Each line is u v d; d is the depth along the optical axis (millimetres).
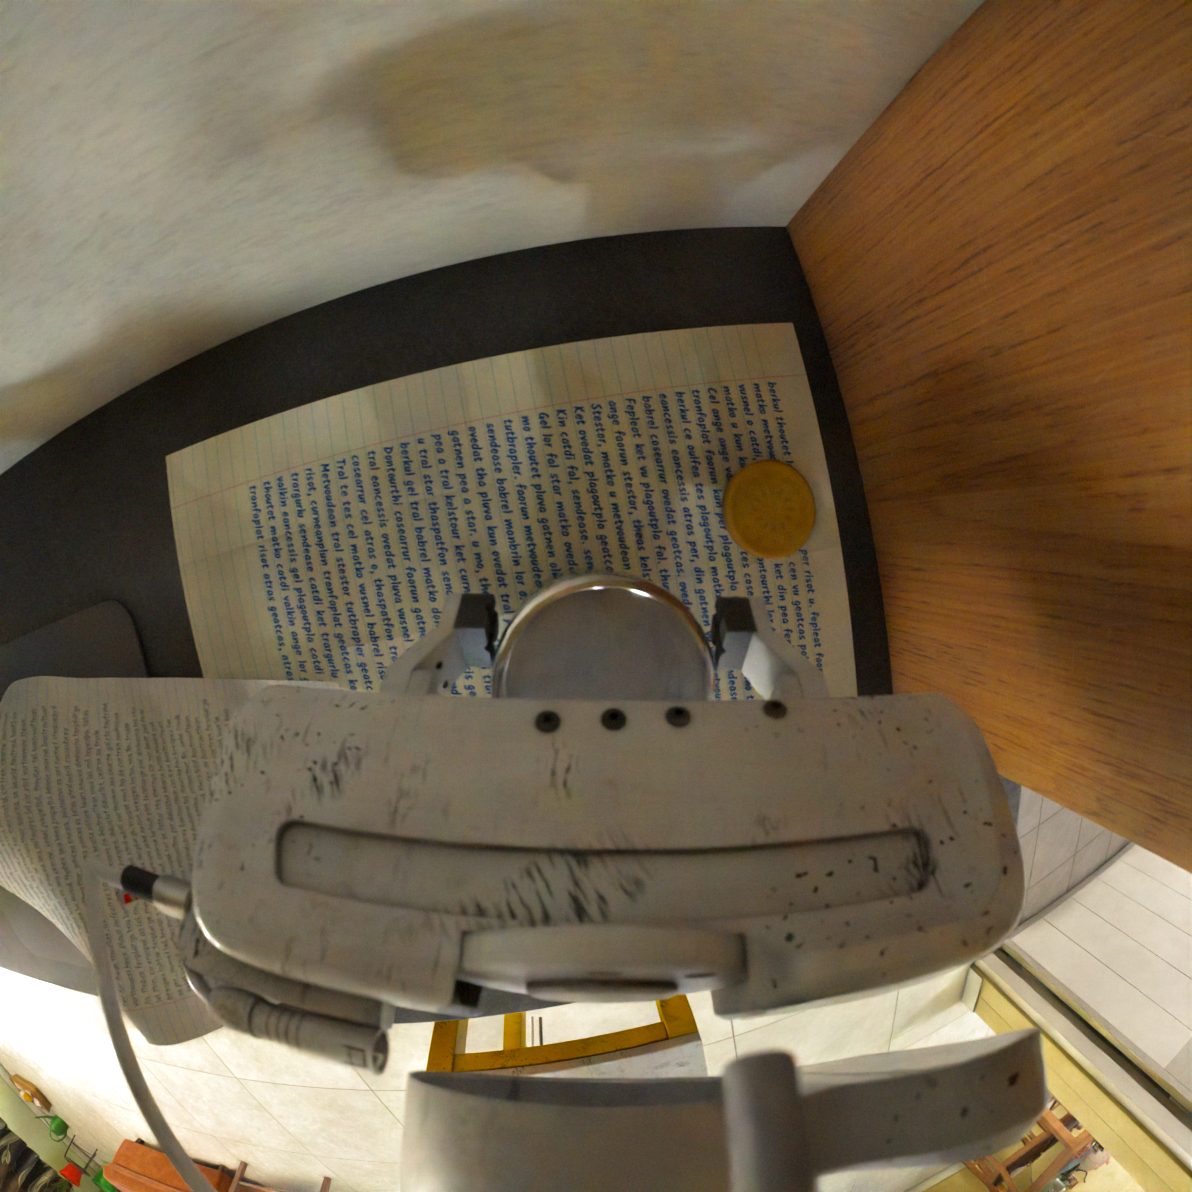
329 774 111
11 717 167
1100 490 115
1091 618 128
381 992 79
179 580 228
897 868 96
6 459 193
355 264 200
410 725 122
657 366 242
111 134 66
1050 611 148
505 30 91
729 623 158
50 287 107
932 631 225
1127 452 100
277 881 91
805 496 246
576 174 175
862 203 175
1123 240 72
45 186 66
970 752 110
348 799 107
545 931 79
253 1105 1165
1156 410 85
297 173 127
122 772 217
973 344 152
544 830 104
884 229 171
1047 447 133
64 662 219
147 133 75
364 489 234
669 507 249
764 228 239
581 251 233
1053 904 1378
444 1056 489
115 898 168
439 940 86
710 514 251
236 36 60
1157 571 98
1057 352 115
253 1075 1150
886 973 71
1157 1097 392
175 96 68
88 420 211
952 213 132
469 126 132
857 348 224
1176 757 92
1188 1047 441
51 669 218
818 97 130
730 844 101
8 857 139
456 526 240
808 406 250
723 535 252
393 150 134
